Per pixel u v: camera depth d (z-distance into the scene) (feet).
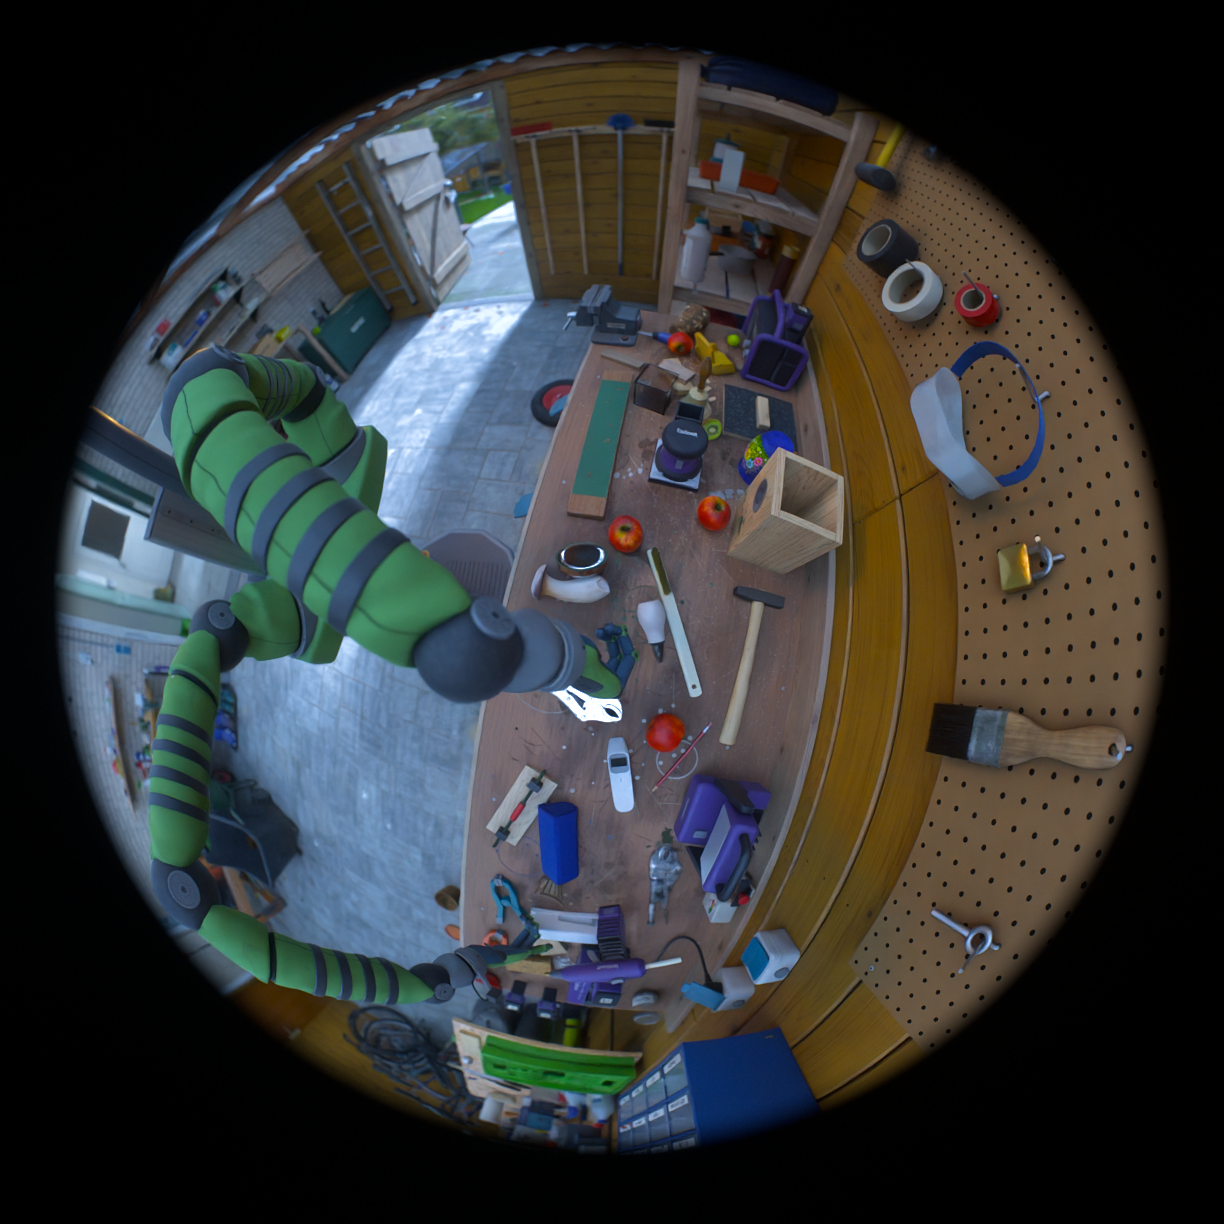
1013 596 0.459
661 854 1.614
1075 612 0.215
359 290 4.898
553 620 0.903
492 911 1.562
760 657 1.881
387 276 4.814
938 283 0.416
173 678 0.449
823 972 0.551
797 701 1.730
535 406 5.339
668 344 2.229
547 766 1.785
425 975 0.615
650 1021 1.028
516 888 1.612
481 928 1.519
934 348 0.648
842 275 1.239
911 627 1.001
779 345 1.805
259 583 1.116
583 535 2.030
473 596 0.664
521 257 7.199
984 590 0.586
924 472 0.944
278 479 0.368
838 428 1.709
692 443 1.703
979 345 0.346
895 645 1.083
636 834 1.696
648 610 1.775
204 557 0.931
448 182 3.324
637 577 1.978
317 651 1.450
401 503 5.336
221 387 0.250
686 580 1.971
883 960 0.336
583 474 2.035
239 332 2.350
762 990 0.753
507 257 7.263
